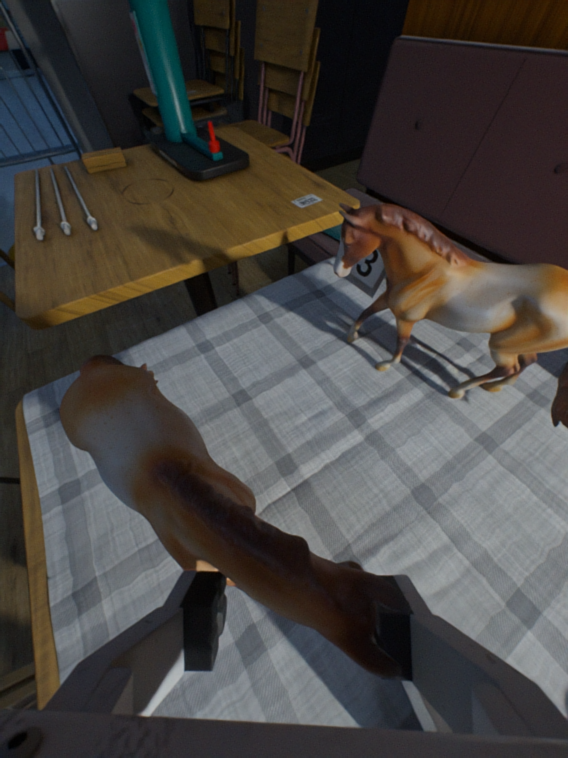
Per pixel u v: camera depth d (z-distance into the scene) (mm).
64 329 1383
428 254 173
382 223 166
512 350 186
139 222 478
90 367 149
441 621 67
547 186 669
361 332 308
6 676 346
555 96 608
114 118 1528
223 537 74
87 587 186
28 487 228
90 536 204
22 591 781
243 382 277
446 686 61
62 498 221
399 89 867
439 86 777
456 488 213
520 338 176
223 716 152
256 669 161
